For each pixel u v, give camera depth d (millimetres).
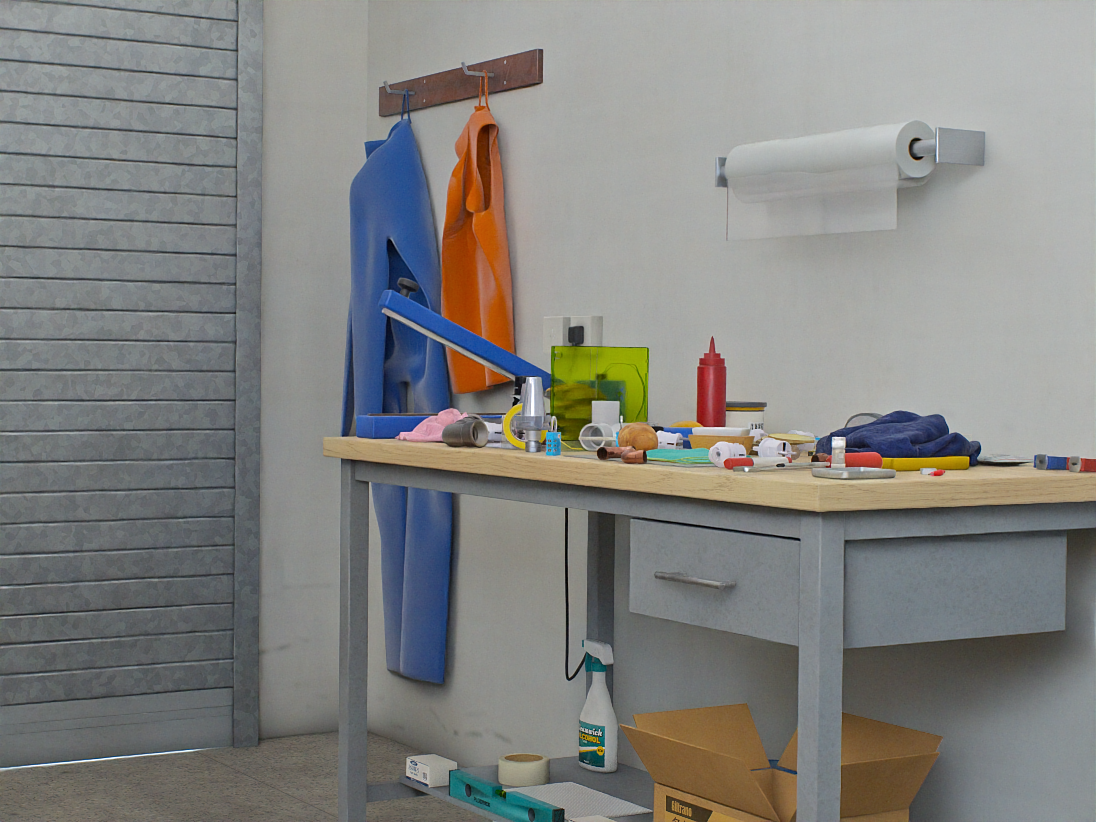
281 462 5481
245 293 5325
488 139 4936
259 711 5469
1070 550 3337
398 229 5154
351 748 4091
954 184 3571
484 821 4533
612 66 4516
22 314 5029
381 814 4591
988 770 3504
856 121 3798
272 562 5476
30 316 5040
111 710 5175
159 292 5214
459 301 4937
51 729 5095
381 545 5391
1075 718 3329
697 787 3312
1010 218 3452
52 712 5095
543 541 4782
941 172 3599
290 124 5466
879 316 3745
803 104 3934
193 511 5280
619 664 4504
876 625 2906
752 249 4077
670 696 4333
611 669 4415
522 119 4857
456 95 5102
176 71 5220
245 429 5337
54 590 5092
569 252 4676
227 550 5333
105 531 5157
